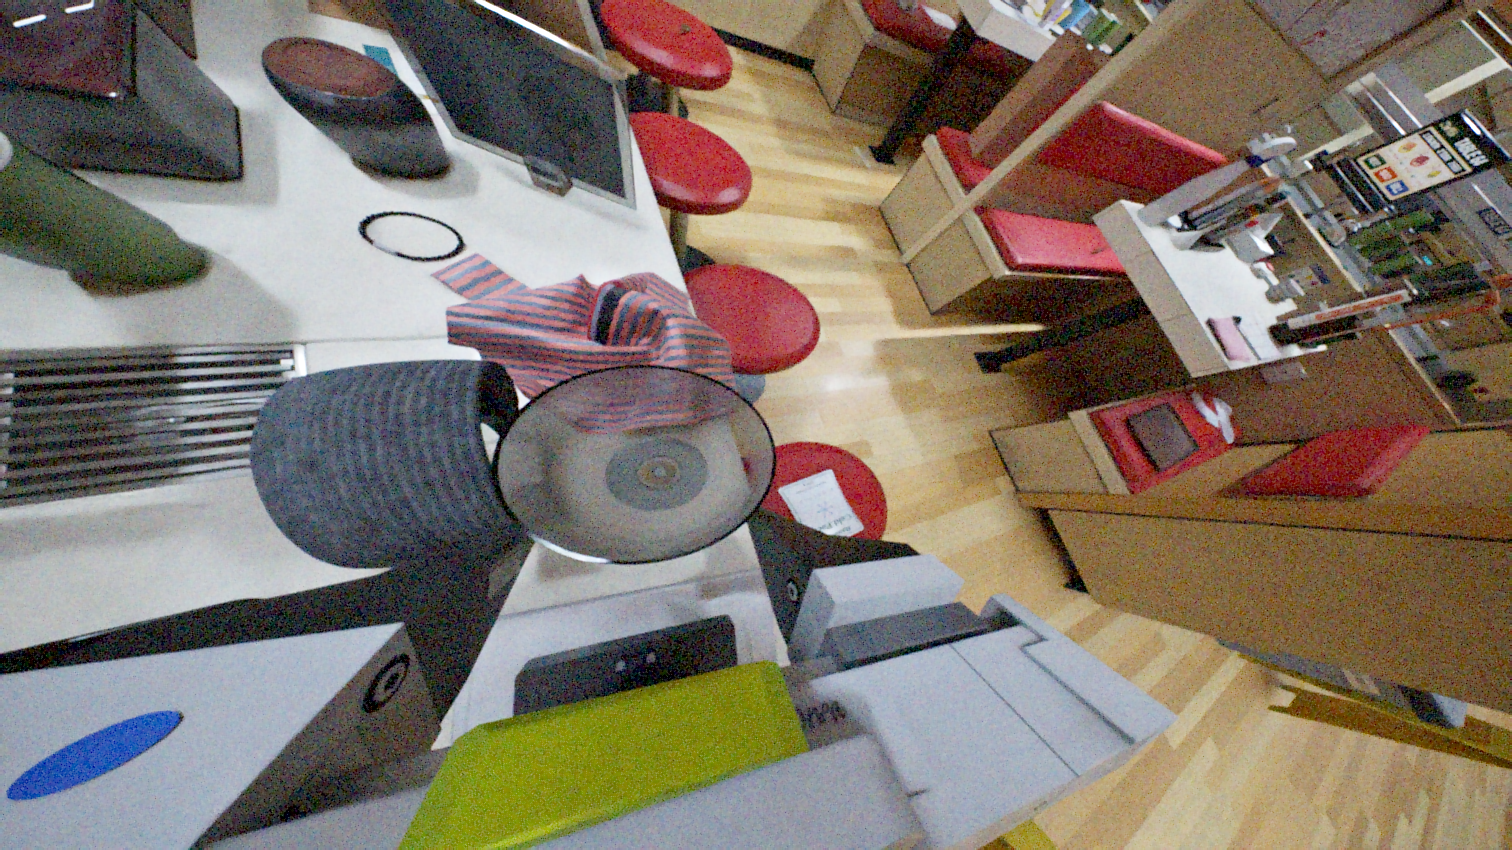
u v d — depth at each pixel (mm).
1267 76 952
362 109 228
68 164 209
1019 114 1133
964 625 72
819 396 1213
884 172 1795
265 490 109
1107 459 1090
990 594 1209
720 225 1296
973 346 1607
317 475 111
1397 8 848
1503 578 611
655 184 696
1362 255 1258
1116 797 1136
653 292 286
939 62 1417
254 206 238
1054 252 1289
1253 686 1559
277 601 54
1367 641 754
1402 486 746
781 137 1586
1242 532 877
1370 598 736
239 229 231
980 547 1258
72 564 168
